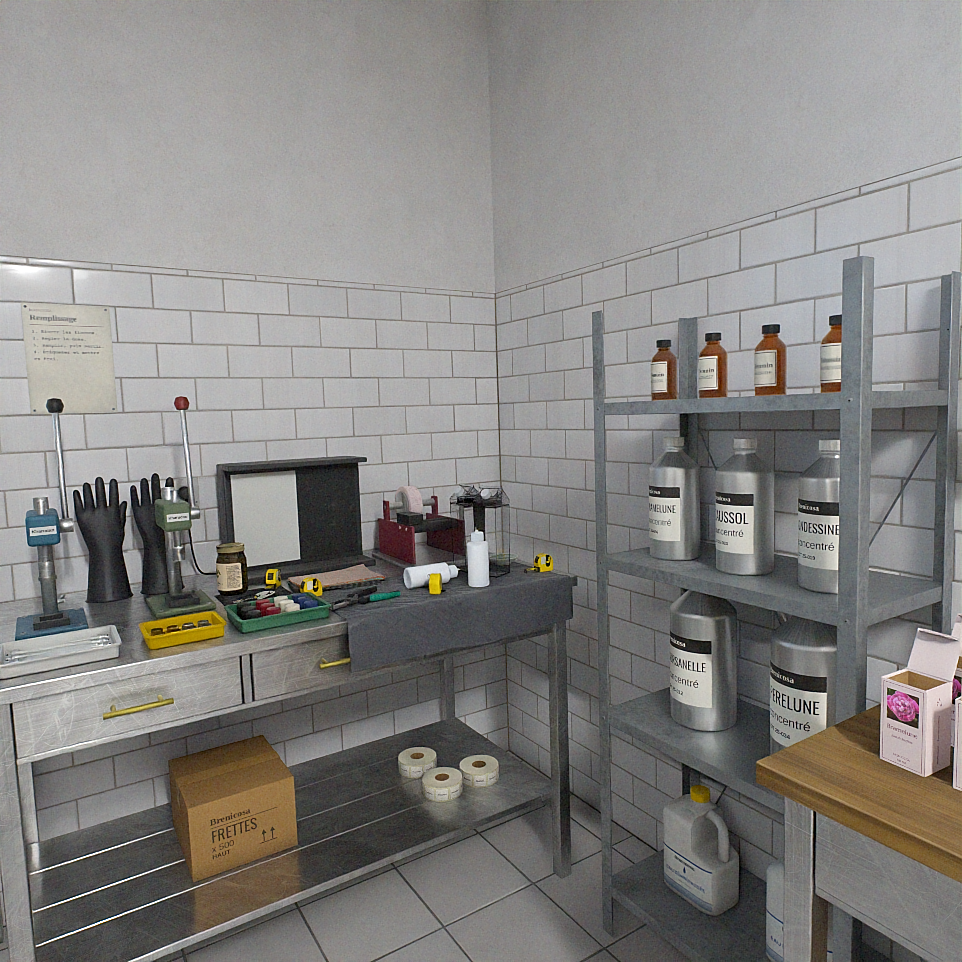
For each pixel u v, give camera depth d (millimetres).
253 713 2257
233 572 1845
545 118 2331
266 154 2174
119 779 2055
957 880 712
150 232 2012
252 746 1987
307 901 1980
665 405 1519
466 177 2562
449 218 2534
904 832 754
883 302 1461
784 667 1423
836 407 1196
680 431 1878
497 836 2254
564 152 2264
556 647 1973
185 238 2063
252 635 1514
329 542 2197
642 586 2119
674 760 2064
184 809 1729
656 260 1973
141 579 2054
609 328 2153
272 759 1907
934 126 1355
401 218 2432
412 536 2126
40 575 1577
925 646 913
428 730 2473
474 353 2626
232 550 1844
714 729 1635
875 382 1488
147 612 1727
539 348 2455
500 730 2798
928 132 1364
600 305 2178
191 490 1779
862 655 1207
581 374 2279
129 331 1998
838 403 1192
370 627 1621
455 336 2578
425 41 2441
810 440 1622
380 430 2438
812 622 1417
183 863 1771
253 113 2145
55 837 1901
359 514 2253
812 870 882
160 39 1996
